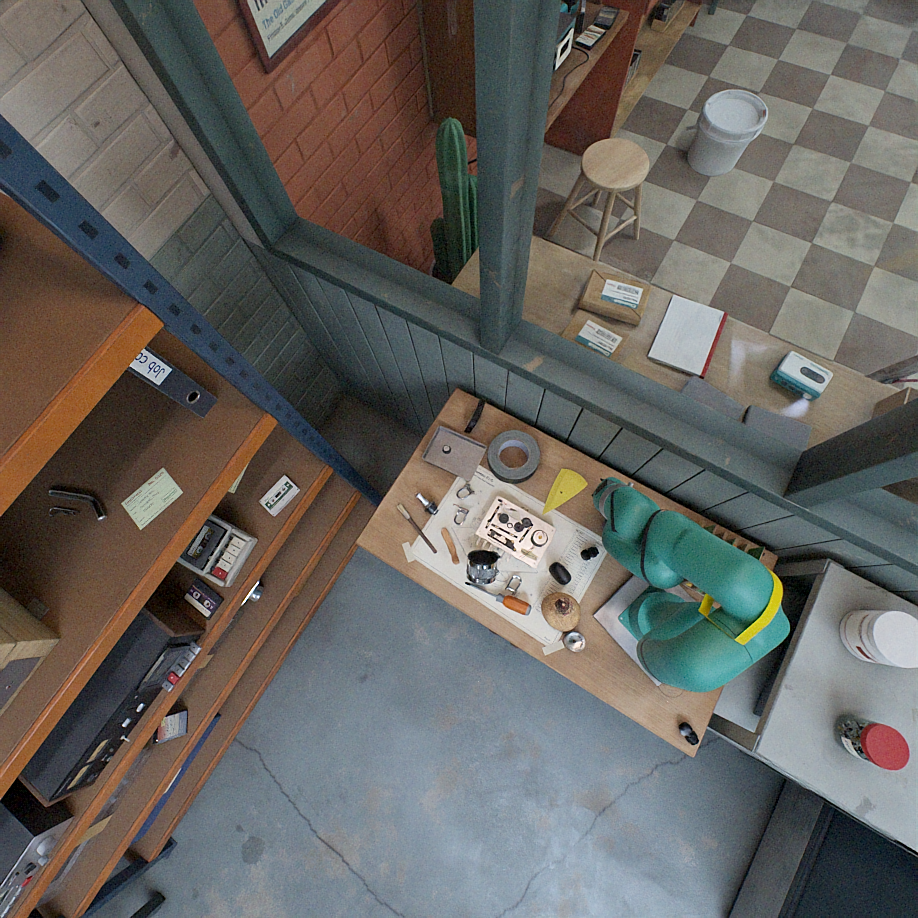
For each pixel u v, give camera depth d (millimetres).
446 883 1670
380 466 2166
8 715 825
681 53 2824
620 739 1764
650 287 1279
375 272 1168
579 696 1819
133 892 1734
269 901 1694
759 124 2281
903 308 2208
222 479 933
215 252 1246
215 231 1218
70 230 490
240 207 1118
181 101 863
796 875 1434
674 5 2650
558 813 1708
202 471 938
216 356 758
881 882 1213
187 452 953
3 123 405
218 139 947
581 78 1756
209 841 1765
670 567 727
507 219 695
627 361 1255
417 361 1406
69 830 1107
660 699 1057
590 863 1656
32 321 610
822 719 914
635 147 2053
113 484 944
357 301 1254
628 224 2471
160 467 948
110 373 610
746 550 1087
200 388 925
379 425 2228
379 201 1760
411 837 1720
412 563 1191
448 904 1652
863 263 2296
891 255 2298
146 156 983
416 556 1195
